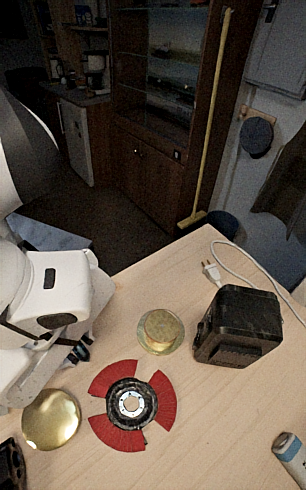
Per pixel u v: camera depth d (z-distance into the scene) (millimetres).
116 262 1776
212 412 293
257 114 1180
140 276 439
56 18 1988
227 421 285
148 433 273
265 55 931
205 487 236
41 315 169
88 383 312
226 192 1695
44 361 244
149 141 1565
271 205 1393
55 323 183
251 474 245
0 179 177
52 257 203
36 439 233
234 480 241
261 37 910
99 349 347
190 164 1408
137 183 1929
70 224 2016
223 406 299
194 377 326
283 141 1155
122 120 1701
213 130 1320
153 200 1863
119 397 300
